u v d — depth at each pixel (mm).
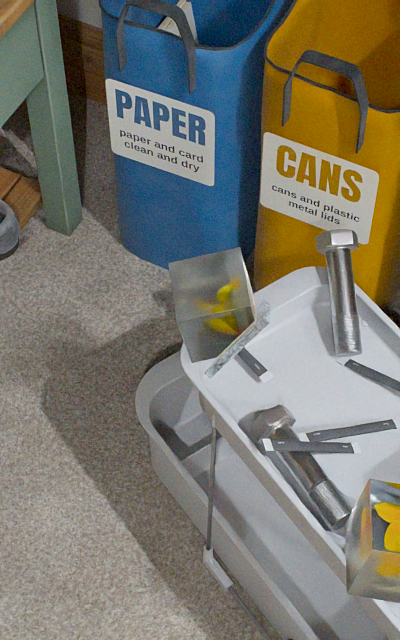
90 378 1561
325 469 1104
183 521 1438
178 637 1351
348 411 1141
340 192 1380
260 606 1357
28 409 1532
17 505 1450
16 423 1519
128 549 1416
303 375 1166
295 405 1145
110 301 1637
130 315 1623
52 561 1406
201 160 1454
